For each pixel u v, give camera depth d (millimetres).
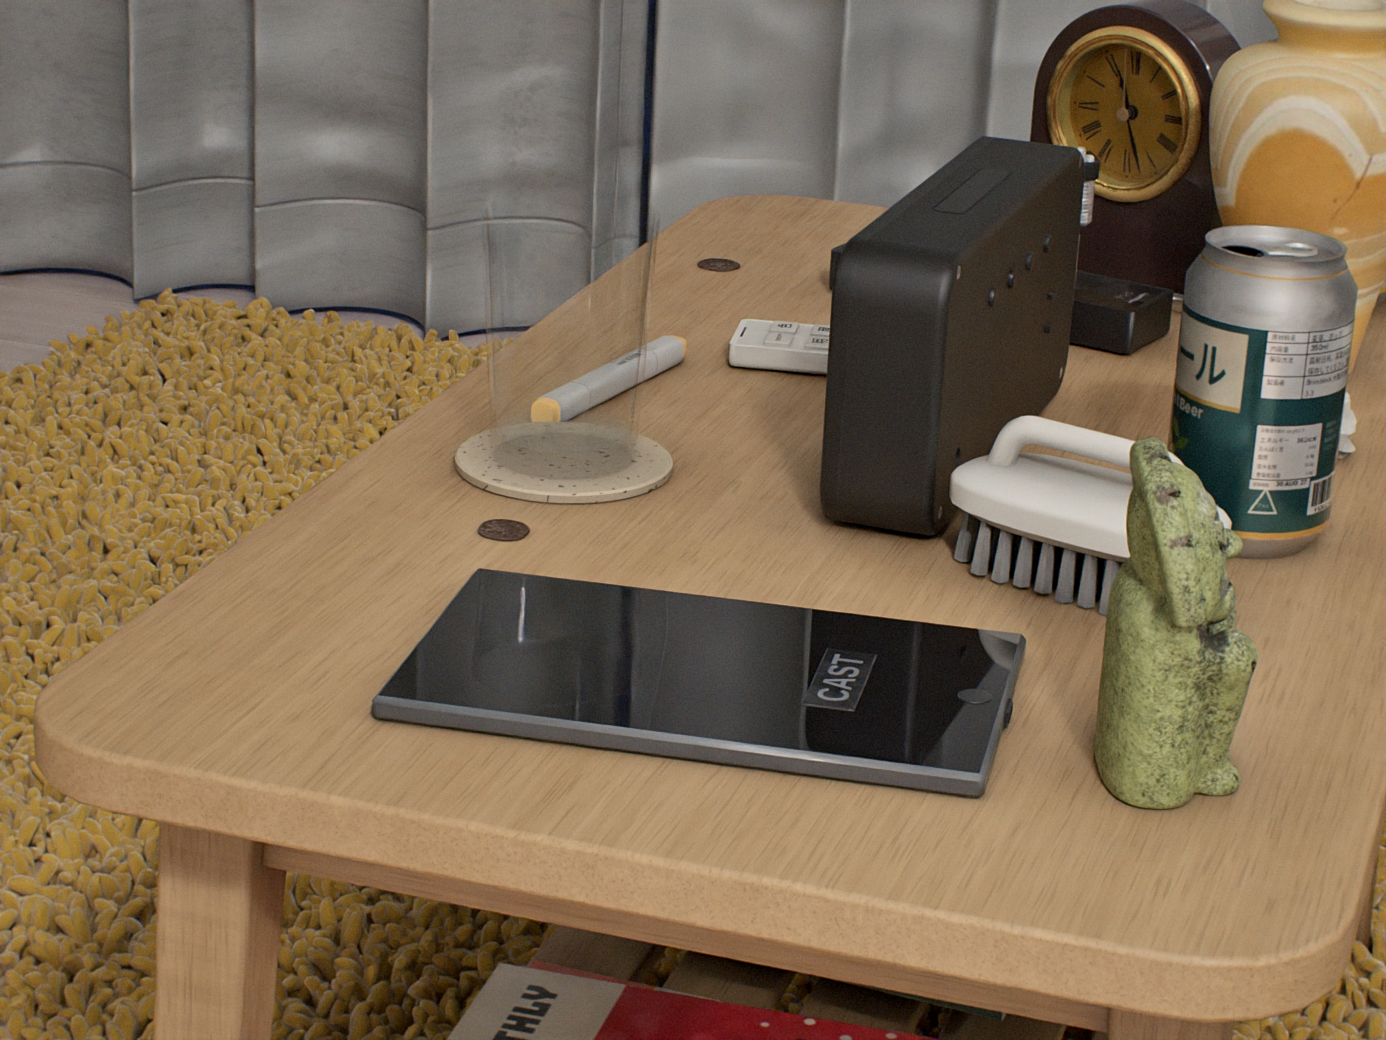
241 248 2782
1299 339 1145
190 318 2663
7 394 2419
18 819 1729
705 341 1421
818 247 1587
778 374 1378
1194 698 954
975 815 957
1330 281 1148
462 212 2644
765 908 912
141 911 1647
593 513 1197
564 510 1199
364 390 2488
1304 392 1154
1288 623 1122
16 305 2736
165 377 2544
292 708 1009
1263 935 890
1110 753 972
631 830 936
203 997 1054
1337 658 1092
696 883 917
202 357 2537
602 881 927
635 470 1232
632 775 973
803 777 977
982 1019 1311
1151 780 961
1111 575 1115
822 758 974
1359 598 1149
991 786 978
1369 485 1272
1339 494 1259
